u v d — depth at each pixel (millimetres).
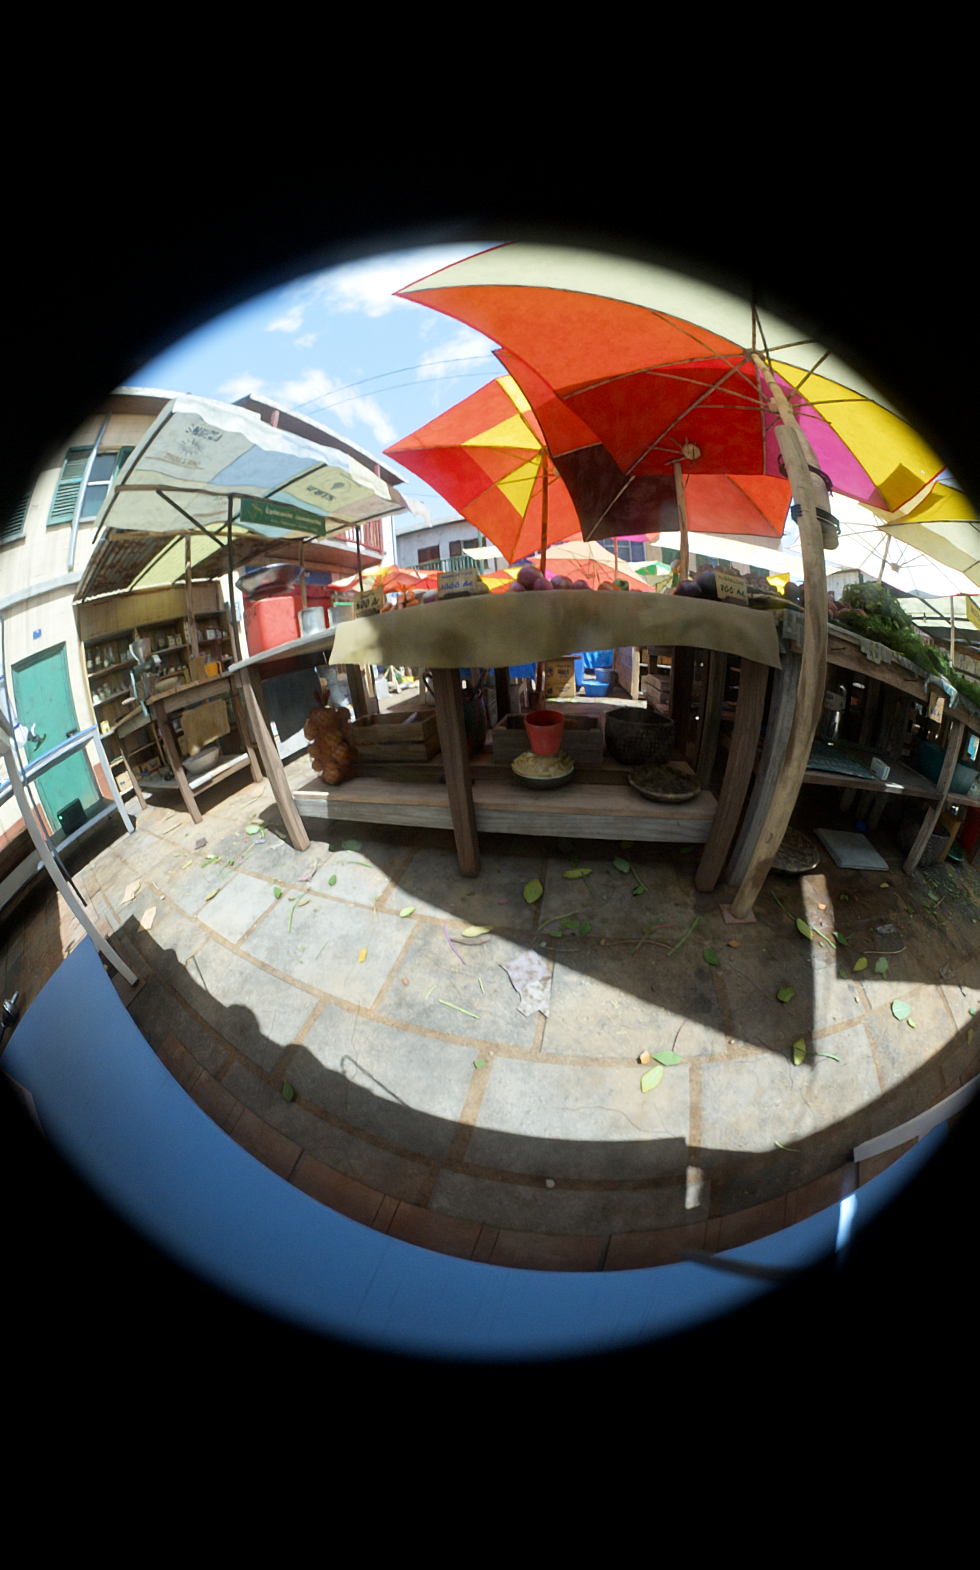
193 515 888
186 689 1194
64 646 855
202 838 1197
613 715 1113
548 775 837
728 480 1174
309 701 1186
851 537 1033
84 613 962
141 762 2231
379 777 1079
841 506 677
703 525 1670
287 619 769
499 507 2174
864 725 784
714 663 855
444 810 894
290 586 742
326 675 2803
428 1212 196
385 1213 184
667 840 778
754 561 3393
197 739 1296
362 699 1383
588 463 1383
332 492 1446
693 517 1647
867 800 828
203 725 1310
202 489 698
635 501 1688
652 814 757
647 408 679
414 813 925
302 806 1039
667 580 5850
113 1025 186
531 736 833
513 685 2367
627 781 908
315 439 2859
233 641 3325
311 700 1202
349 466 1066
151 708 1046
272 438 542
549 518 2369
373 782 1037
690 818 735
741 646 441
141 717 1117
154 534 807
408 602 741
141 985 449
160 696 1005
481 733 1191
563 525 2449
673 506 1620
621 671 3751
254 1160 129
